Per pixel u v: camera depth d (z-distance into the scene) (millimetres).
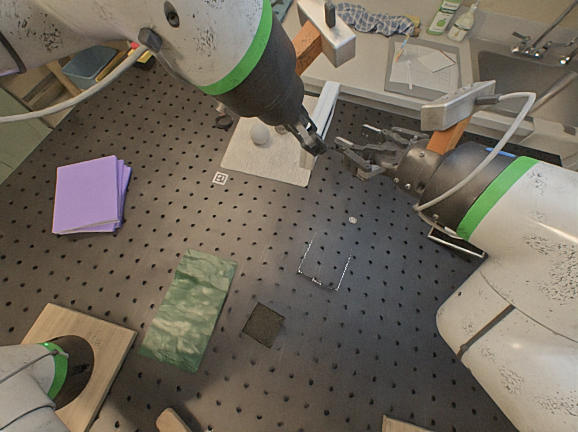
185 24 155
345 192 793
